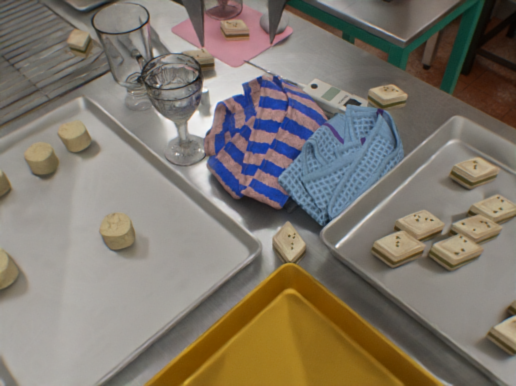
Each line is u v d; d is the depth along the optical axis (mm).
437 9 912
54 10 968
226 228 631
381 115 682
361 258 602
